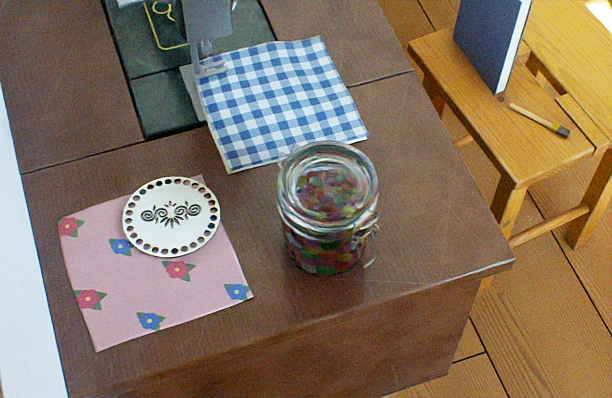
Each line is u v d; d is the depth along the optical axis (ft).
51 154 3.255
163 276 2.981
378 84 3.454
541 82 5.615
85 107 3.374
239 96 3.378
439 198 3.174
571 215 5.518
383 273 3.009
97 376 2.799
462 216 3.135
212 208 3.124
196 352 2.847
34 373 2.249
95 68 3.479
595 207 5.498
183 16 3.030
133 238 3.062
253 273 3.002
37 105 3.377
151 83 3.420
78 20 3.615
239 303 2.942
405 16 7.074
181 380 2.959
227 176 3.213
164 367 2.819
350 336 3.143
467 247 3.068
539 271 5.855
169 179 3.190
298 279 2.992
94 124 3.331
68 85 3.431
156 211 3.115
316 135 3.303
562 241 5.981
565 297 5.755
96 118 3.347
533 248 5.948
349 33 3.596
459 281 3.034
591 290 5.786
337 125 3.331
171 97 3.385
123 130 3.318
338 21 3.630
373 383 3.617
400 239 3.081
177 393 3.033
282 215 2.789
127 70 3.456
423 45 4.930
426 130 3.337
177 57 3.493
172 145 3.284
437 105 5.230
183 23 3.060
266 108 3.355
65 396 2.723
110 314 2.910
